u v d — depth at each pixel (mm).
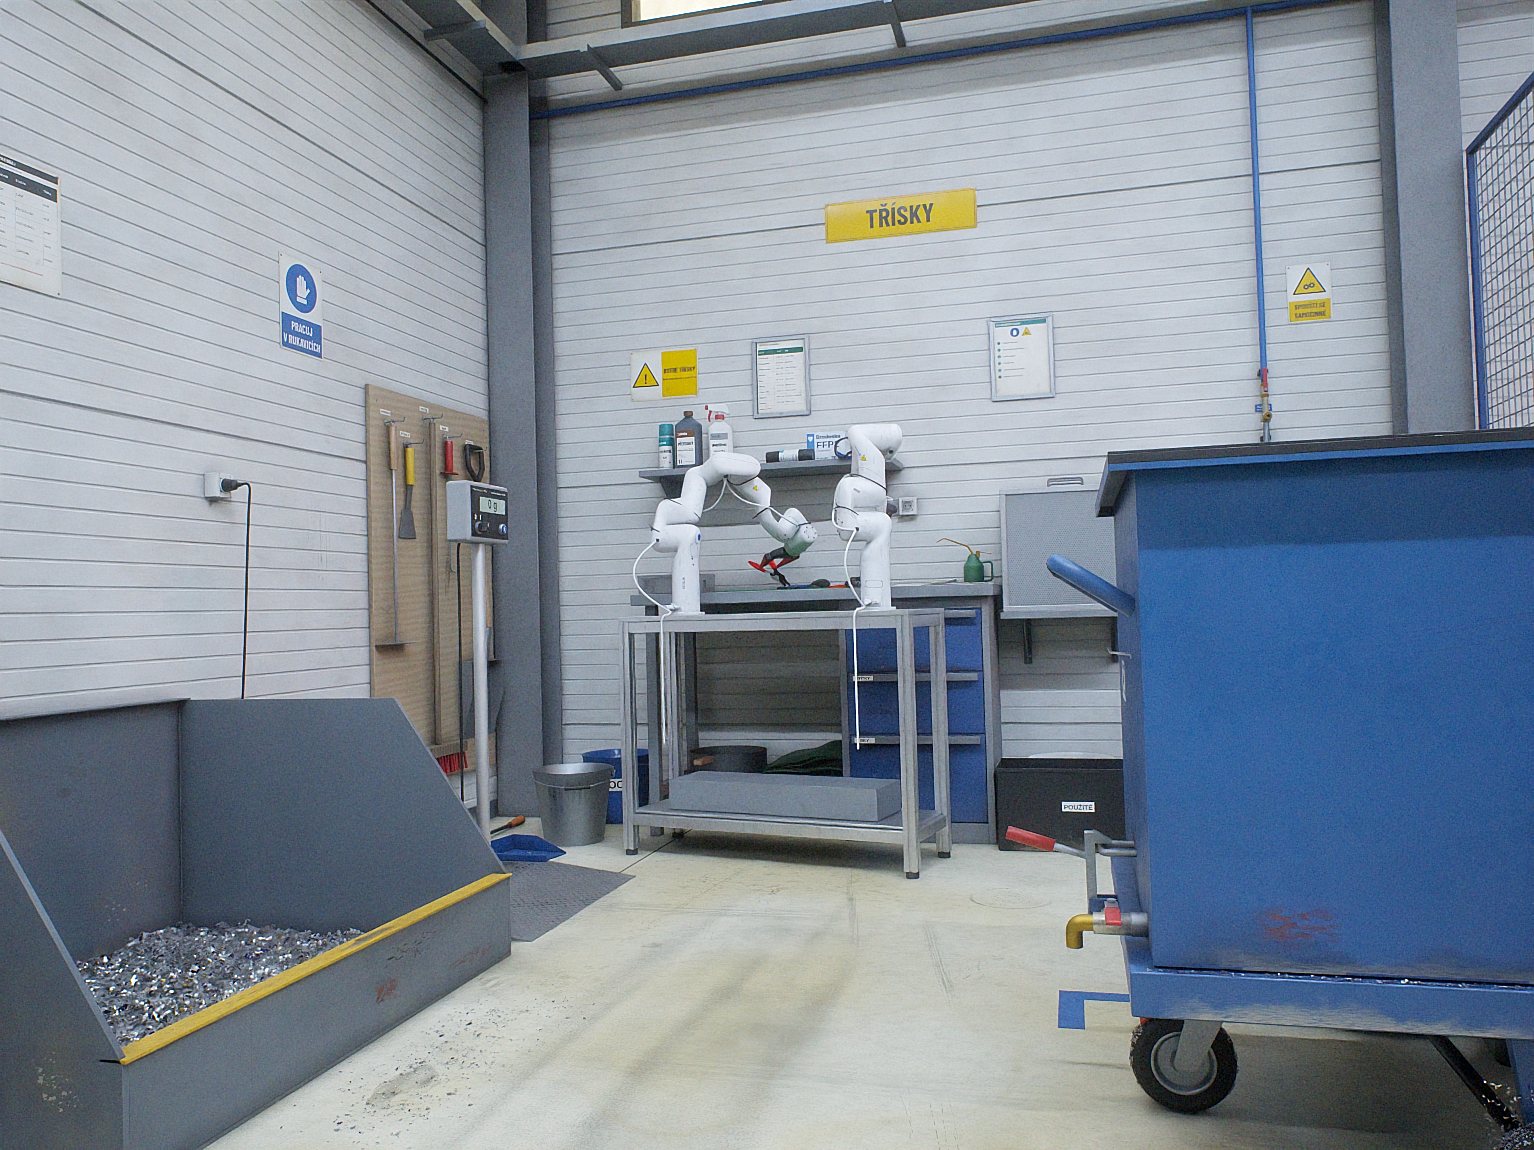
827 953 2730
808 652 4626
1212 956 1465
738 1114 1873
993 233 4477
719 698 4717
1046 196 4429
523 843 4024
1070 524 4096
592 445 4885
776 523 4190
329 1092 2006
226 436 3302
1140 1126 1790
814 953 2733
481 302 4765
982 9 4369
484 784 2894
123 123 2969
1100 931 1593
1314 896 1437
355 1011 2189
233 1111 1868
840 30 4497
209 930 2919
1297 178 4202
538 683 4695
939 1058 2080
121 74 2968
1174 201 4311
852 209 4620
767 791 3736
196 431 3185
